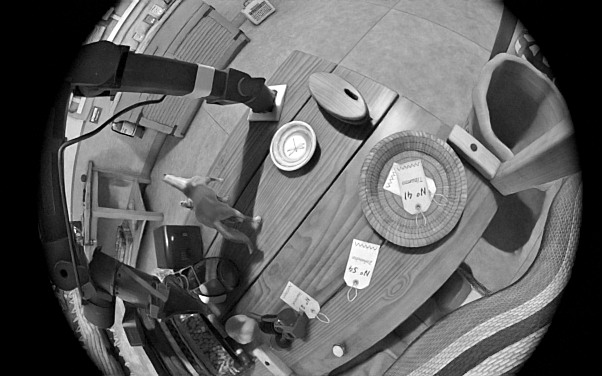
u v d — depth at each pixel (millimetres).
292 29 1158
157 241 426
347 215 355
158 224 1618
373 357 578
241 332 354
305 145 393
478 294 370
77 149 952
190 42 1003
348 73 379
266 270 413
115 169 1425
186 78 241
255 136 462
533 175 132
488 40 593
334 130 380
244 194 457
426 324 674
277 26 1232
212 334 386
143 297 203
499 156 322
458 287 413
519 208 547
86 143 1016
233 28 1140
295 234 393
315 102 404
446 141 281
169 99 1194
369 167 316
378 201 322
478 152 241
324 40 1031
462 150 256
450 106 720
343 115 326
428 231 273
